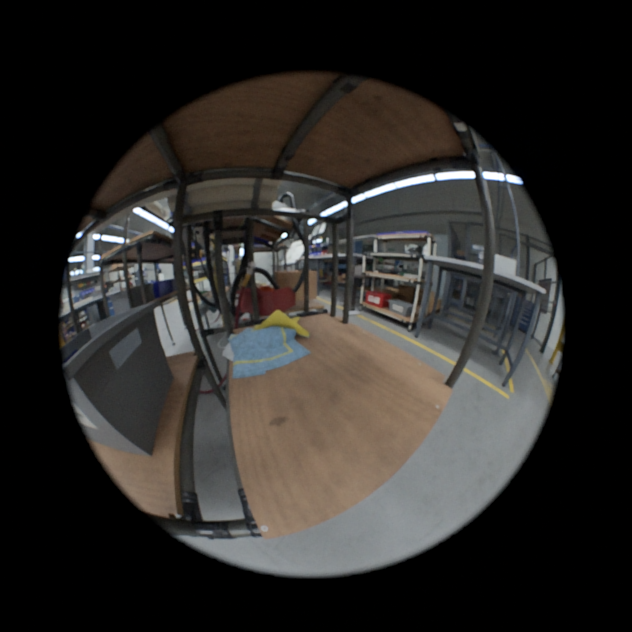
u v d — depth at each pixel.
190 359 0.326
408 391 0.240
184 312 0.300
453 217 2.750
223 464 0.307
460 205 2.204
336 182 0.341
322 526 0.132
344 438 0.169
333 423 0.196
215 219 0.314
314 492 0.094
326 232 8.237
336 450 0.152
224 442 0.401
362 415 0.206
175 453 0.094
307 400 0.244
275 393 0.257
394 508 0.145
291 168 0.260
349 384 0.279
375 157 0.177
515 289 0.361
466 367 0.715
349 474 0.115
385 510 0.149
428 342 1.157
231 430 0.182
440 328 1.466
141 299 0.453
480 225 1.193
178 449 0.107
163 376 0.198
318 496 0.088
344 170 0.264
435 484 0.162
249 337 0.395
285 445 0.159
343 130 0.105
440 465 0.226
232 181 0.253
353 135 0.116
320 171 0.280
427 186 2.988
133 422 0.063
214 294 0.556
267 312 0.668
